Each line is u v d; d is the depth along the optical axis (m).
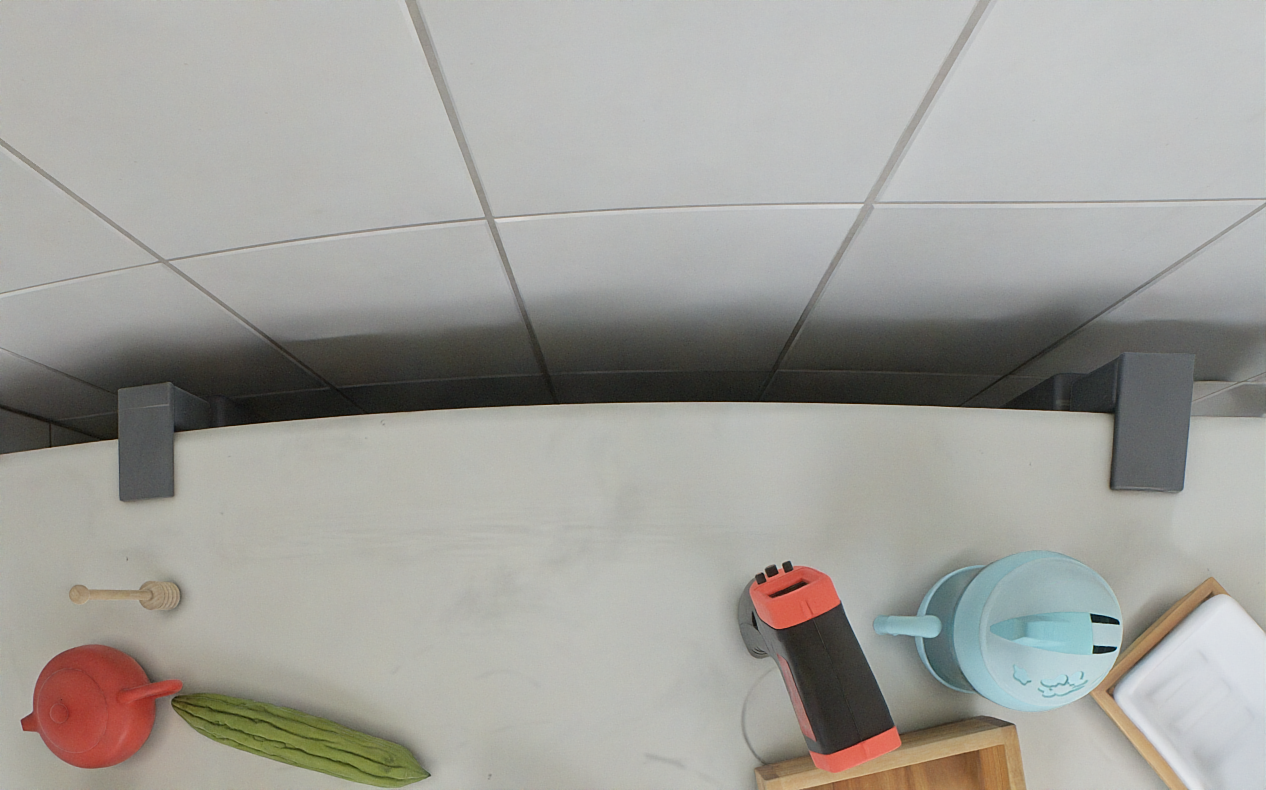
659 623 0.519
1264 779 0.419
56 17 0.245
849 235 0.412
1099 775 0.480
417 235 0.431
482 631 0.542
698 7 0.248
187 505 0.565
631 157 0.346
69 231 0.401
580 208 0.398
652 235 0.427
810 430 0.477
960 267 0.436
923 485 0.470
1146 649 0.427
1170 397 0.424
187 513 0.566
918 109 0.297
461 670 0.550
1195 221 0.360
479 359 0.662
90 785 0.624
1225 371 0.565
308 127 0.322
